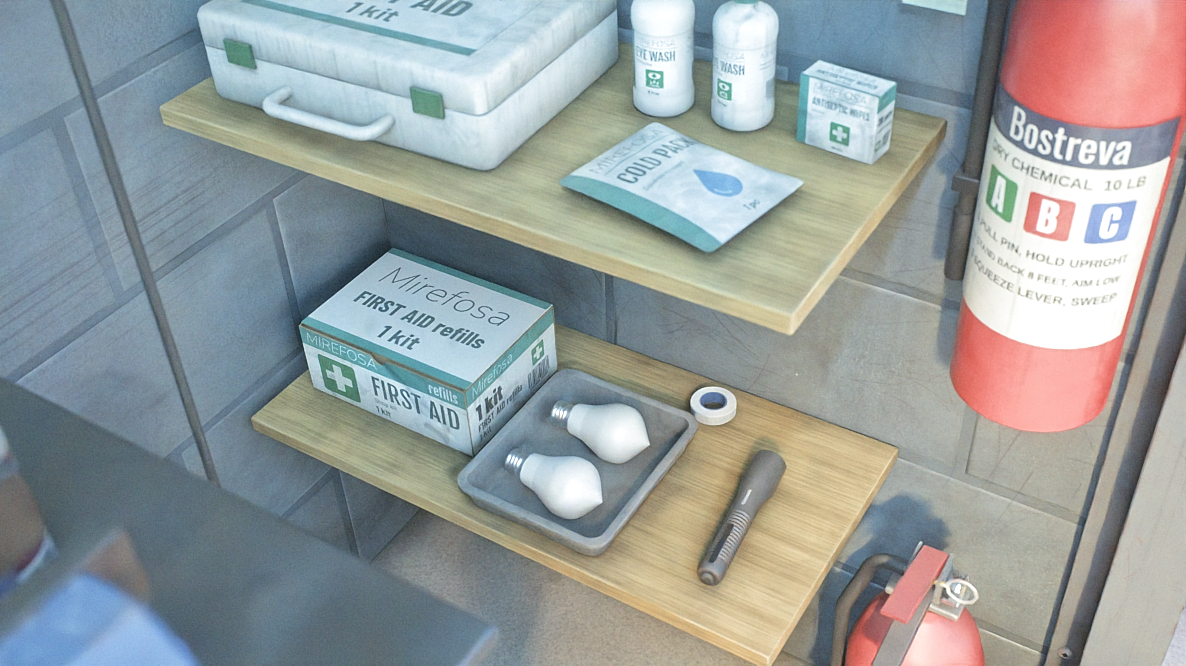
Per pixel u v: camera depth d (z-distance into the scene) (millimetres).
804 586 1160
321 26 1049
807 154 1019
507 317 1338
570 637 1642
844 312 1233
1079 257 906
